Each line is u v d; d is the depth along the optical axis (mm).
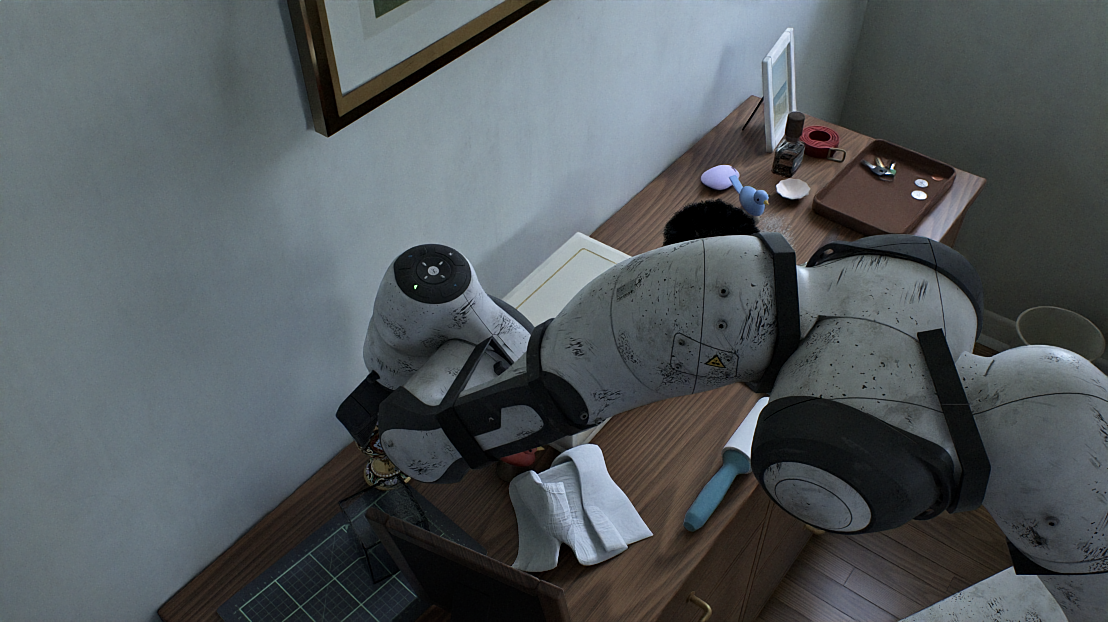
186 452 1044
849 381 572
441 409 788
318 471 1252
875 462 548
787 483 576
